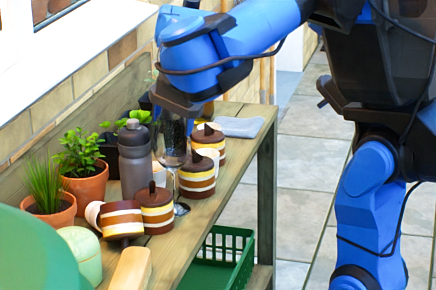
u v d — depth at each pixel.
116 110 2.244
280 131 4.346
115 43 2.257
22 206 1.636
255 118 2.285
